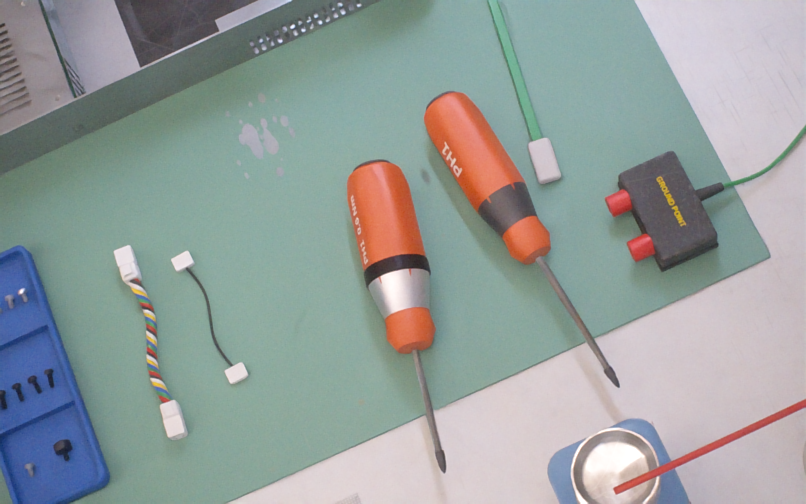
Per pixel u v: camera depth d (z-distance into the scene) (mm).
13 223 978
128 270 944
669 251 894
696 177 924
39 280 957
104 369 941
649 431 817
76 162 985
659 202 903
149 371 930
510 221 906
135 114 989
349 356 921
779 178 918
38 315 954
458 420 903
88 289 958
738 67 943
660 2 963
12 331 953
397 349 900
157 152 978
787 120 928
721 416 882
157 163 976
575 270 917
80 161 984
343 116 968
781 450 871
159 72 960
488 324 915
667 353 897
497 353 909
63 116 960
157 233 962
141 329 945
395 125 961
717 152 929
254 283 943
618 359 900
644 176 909
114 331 947
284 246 948
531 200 917
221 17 953
